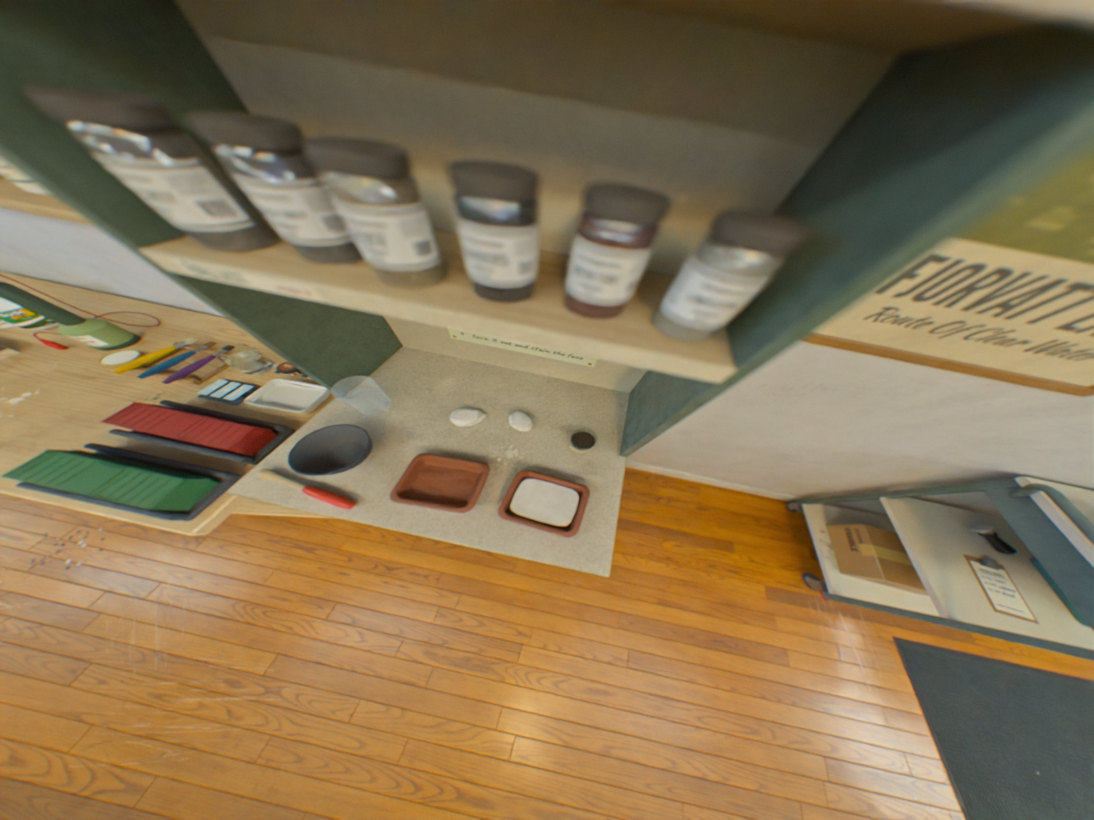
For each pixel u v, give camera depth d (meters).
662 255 0.388
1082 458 0.646
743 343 0.281
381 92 0.290
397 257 0.263
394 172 0.211
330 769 0.741
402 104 0.296
